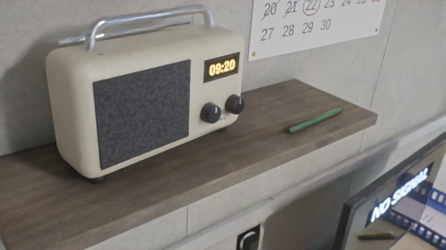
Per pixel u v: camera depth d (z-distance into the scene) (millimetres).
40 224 425
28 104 530
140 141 492
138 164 535
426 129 1402
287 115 694
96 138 448
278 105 729
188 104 526
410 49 1129
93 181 489
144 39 499
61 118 458
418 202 1179
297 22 788
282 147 598
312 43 843
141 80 458
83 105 425
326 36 863
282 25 765
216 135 617
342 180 1197
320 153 1052
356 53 967
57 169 514
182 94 512
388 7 972
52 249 400
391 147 1277
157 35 518
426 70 1250
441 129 1550
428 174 1129
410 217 1184
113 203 462
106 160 466
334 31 873
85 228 424
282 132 639
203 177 518
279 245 1117
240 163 552
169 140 527
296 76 859
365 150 1211
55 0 499
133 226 457
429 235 1371
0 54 485
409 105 1277
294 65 839
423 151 1045
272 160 575
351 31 913
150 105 481
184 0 613
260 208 947
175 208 488
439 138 1114
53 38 516
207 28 558
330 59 910
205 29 558
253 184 921
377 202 918
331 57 910
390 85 1142
